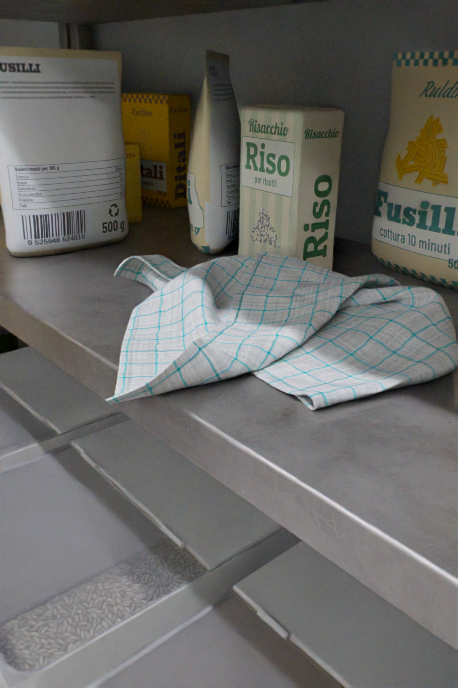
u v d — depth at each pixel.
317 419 0.374
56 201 0.677
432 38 0.670
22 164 0.651
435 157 0.583
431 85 0.596
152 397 0.408
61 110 0.663
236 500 0.784
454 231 0.579
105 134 0.699
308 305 0.501
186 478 0.826
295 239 0.612
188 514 0.758
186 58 0.979
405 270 0.647
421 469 0.328
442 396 0.404
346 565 0.303
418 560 0.267
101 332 0.497
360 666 0.565
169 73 1.019
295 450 0.343
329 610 0.624
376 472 0.325
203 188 0.683
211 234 0.704
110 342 0.479
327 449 0.344
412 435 0.359
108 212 0.723
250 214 0.660
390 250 0.651
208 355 0.401
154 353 0.457
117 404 0.449
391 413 0.382
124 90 1.128
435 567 0.262
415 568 0.269
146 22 1.032
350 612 0.622
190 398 0.397
